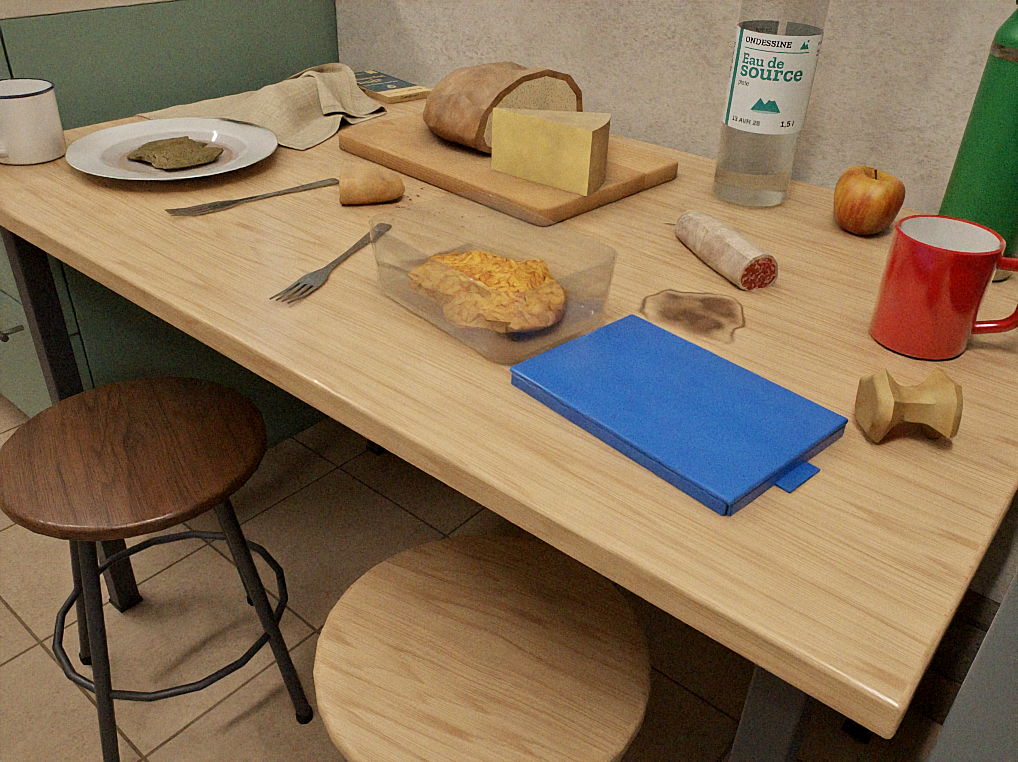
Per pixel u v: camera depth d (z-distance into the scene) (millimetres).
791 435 570
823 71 1014
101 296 1365
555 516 516
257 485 1675
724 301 765
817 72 1019
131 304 1411
